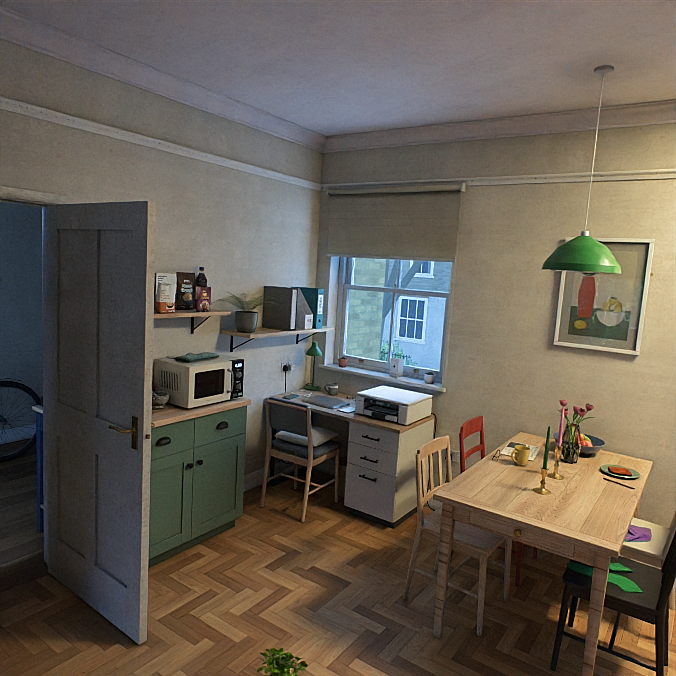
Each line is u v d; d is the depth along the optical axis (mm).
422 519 2889
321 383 4731
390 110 3592
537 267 3621
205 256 3662
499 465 3034
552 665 2511
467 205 3871
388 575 3212
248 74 3078
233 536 3552
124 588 2542
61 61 2744
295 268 4452
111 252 2460
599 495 2693
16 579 2940
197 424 3222
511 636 2734
